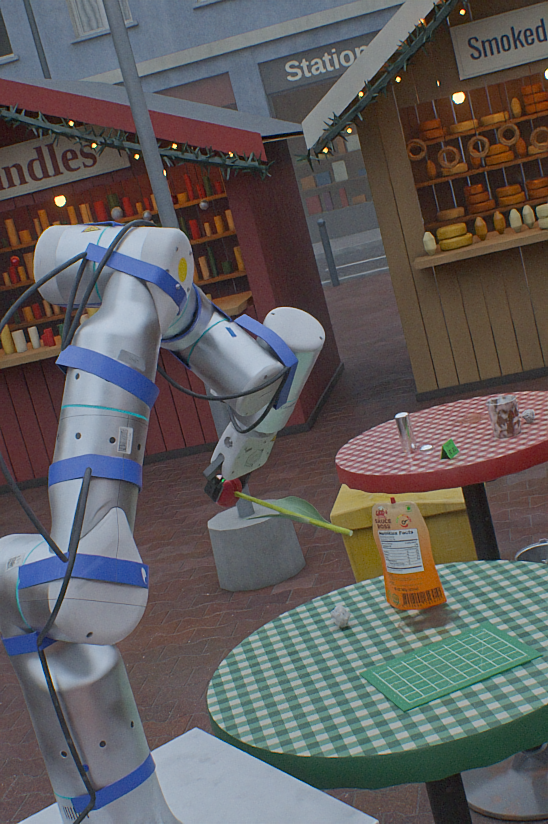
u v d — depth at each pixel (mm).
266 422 1926
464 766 1677
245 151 7648
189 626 5363
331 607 2262
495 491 6145
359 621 2163
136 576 1371
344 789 3681
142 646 5269
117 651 1461
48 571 1334
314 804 1515
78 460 1367
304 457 7825
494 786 3438
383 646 2031
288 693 1946
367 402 8973
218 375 1797
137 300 1425
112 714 1424
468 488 3298
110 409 1382
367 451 3318
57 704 1383
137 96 5352
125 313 1414
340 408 8998
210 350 1802
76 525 1294
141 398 1406
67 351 1415
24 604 1366
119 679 1439
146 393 1411
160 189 5429
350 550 4440
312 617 2237
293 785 1574
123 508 1380
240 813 1539
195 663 4934
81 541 1348
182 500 7532
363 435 3509
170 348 1758
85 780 1405
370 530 4400
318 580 5523
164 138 7714
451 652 1935
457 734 1681
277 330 1832
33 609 1355
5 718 4870
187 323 1699
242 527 5574
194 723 4391
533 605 2041
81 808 1428
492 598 2114
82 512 1304
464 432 3257
